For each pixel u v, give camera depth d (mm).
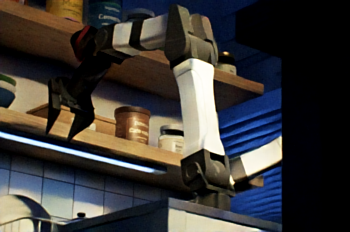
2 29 2653
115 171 2862
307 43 926
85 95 2273
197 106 1952
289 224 891
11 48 2774
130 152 2694
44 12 2624
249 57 4803
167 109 3106
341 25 909
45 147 2613
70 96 2272
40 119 2539
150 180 2942
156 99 3088
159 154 2754
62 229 1828
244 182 2352
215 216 1678
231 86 3001
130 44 2148
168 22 2042
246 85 3027
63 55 2811
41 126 2536
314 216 870
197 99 1958
